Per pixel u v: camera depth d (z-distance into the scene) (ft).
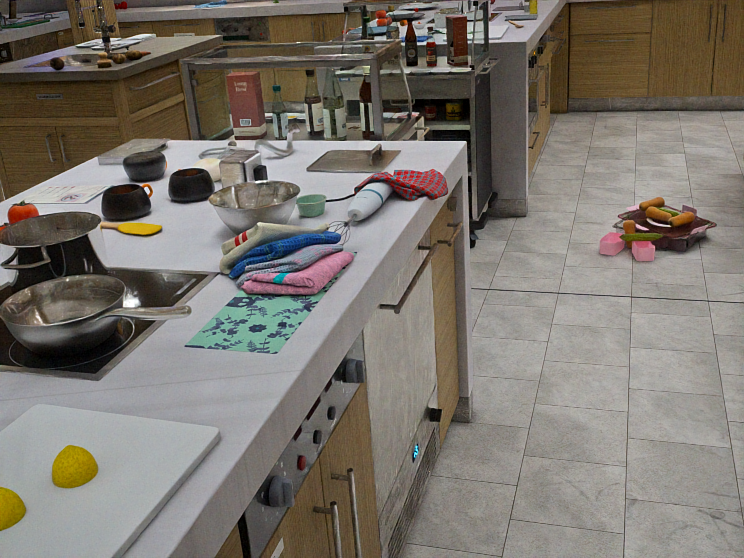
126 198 6.491
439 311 7.700
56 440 3.663
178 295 5.109
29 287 4.745
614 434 8.654
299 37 23.108
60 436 3.690
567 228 14.195
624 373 9.747
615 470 8.109
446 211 7.783
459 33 12.833
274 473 4.148
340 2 22.363
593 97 21.541
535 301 11.679
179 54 16.352
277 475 4.186
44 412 3.888
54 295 4.830
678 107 21.260
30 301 4.740
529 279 12.378
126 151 8.265
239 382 4.101
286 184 6.227
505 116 14.234
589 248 13.312
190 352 4.429
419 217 6.365
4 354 4.541
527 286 12.156
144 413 3.899
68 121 15.192
